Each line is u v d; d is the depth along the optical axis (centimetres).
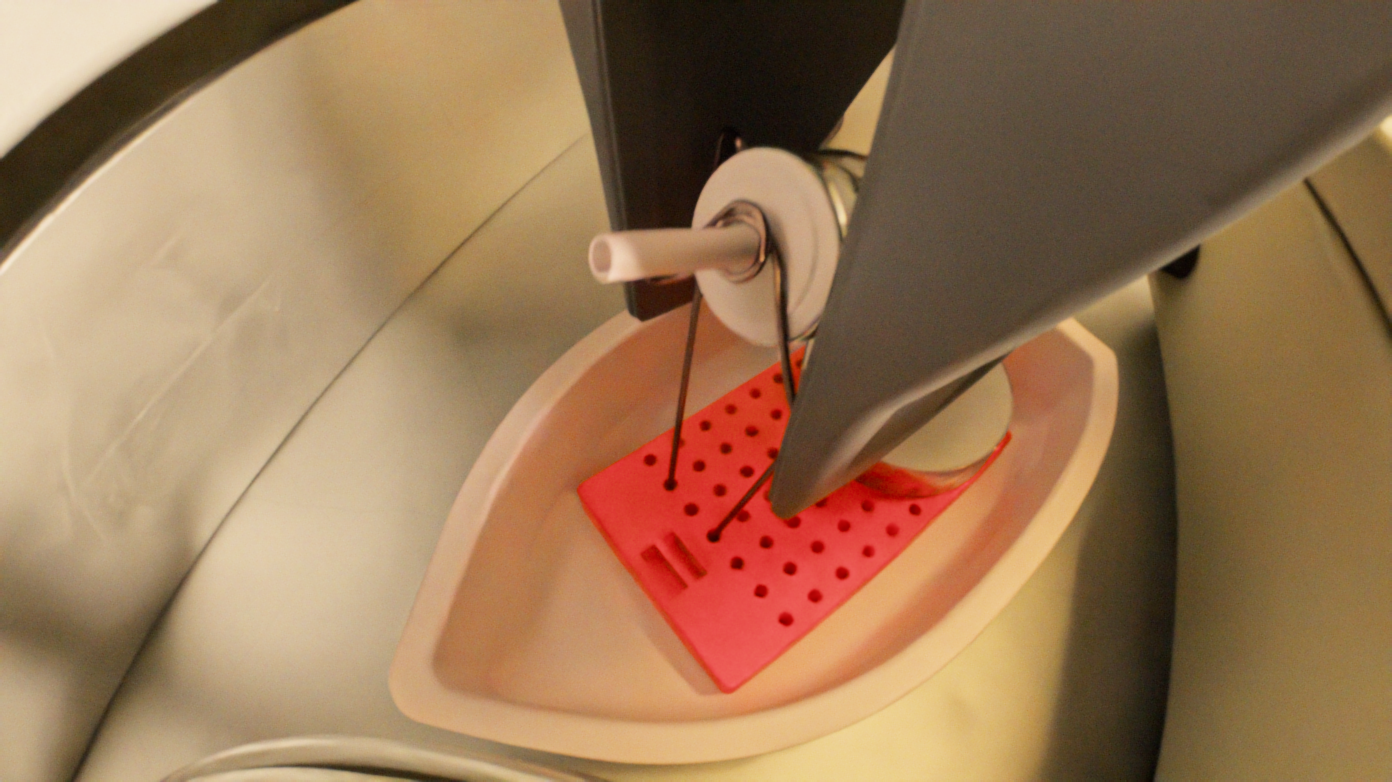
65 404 5.7
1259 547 5.3
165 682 7.2
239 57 7.2
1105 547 9.0
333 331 11.3
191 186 7.0
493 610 7.8
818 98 6.8
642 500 9.0
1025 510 8.2
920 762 7.1
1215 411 7.6
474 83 12.5
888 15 6.3
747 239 5.3
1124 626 8.0
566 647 8.3
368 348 12.3
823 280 5.1
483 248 14.3
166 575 8.1
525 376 11.7
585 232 14.6
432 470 10.3
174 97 6.8
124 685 7.0
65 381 5.6
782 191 5.2
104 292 6.0
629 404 10.3
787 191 5.1
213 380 8.6
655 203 6.7
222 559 8.9
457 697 6.0
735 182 5.6
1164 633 7.8
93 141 5.6
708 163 6.7
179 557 8.4
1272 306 6.3
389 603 8.7
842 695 6.0
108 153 5.6
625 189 6.3
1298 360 5.4
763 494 9.1
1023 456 10.1
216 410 8.8
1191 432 8.2
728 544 8.6
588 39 5.1
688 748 5.7
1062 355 9.7
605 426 10.1
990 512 9.4
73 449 5.9
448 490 10.1
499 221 15.0
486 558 7.6
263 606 8.5
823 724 5.8
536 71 14.4
